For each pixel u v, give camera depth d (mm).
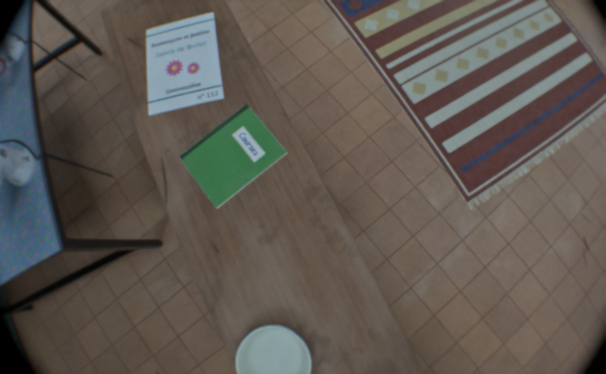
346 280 660
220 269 678
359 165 1716
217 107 757
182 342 1569
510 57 1806
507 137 1703
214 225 698
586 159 1655
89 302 1631
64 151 1832
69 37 2023
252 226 694
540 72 1778
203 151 727
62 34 2036
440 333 1516
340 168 1718
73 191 1773
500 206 1630
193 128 749
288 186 708
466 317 1524
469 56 1819
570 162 1657
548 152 1676
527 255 1568
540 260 1558
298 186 707
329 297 655
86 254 1689
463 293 1550
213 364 1538
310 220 690
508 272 1557
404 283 1578
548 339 1468
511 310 1516
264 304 658
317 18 1924
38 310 1631
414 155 1713
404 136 1737
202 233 696
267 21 1939
